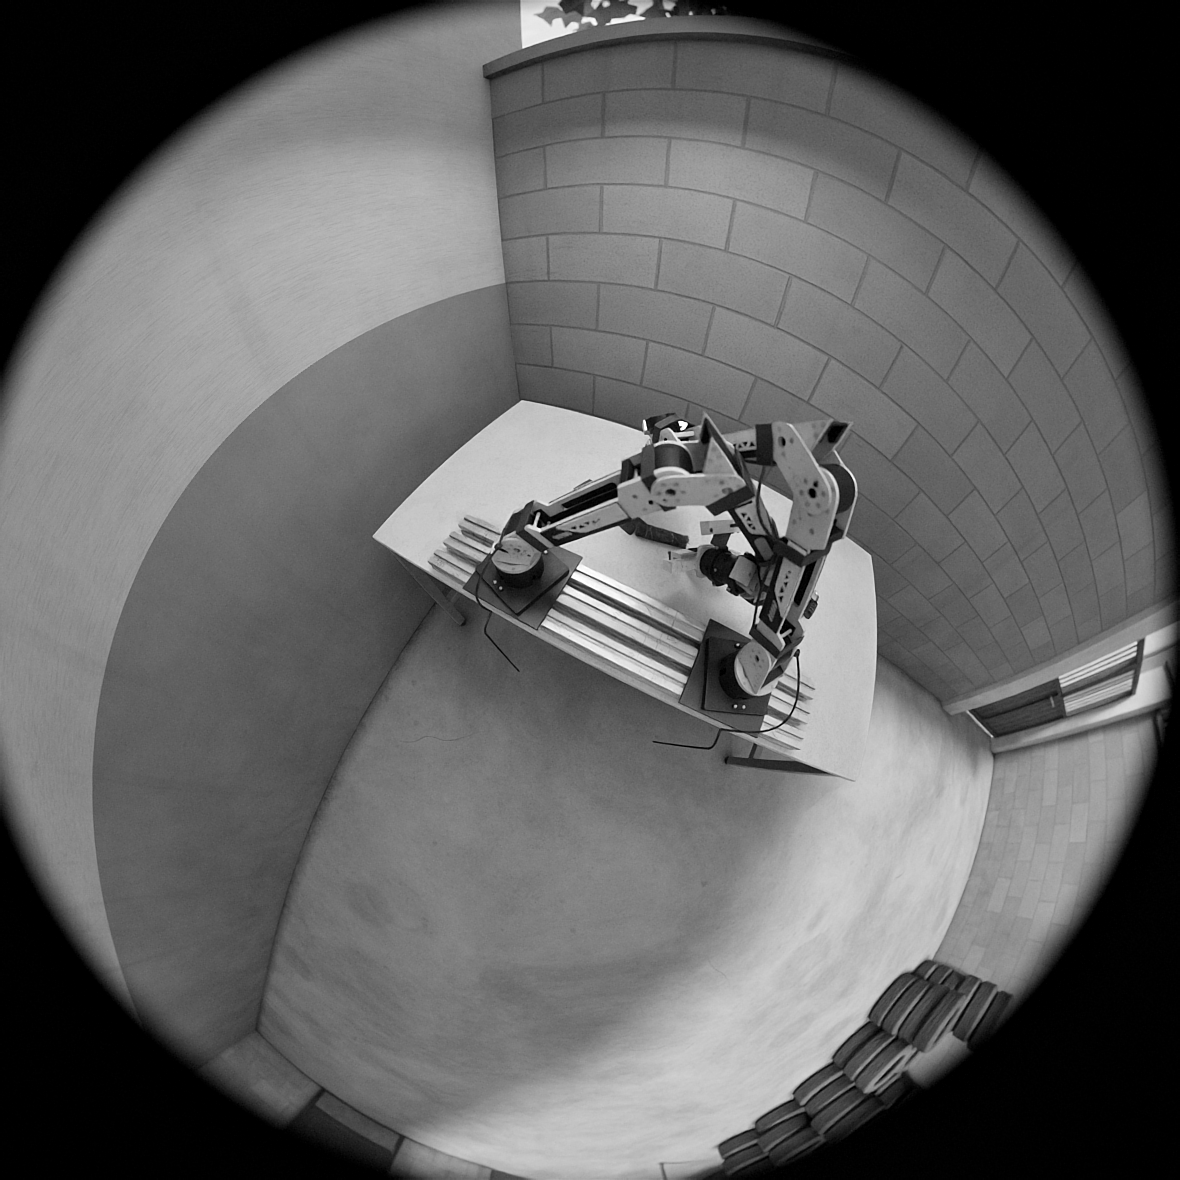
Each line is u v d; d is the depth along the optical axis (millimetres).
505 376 1071
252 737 542
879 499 688
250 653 528
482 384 987
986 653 491
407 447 846
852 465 685
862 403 495
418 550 689
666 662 561
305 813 808
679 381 848
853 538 896
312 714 832
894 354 286
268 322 207
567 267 595
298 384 388
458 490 779
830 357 459
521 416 949
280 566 576
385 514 901
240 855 348
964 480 324
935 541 571
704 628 553
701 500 297
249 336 189
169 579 233
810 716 493
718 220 270
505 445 867
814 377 550
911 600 836
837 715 485
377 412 662
